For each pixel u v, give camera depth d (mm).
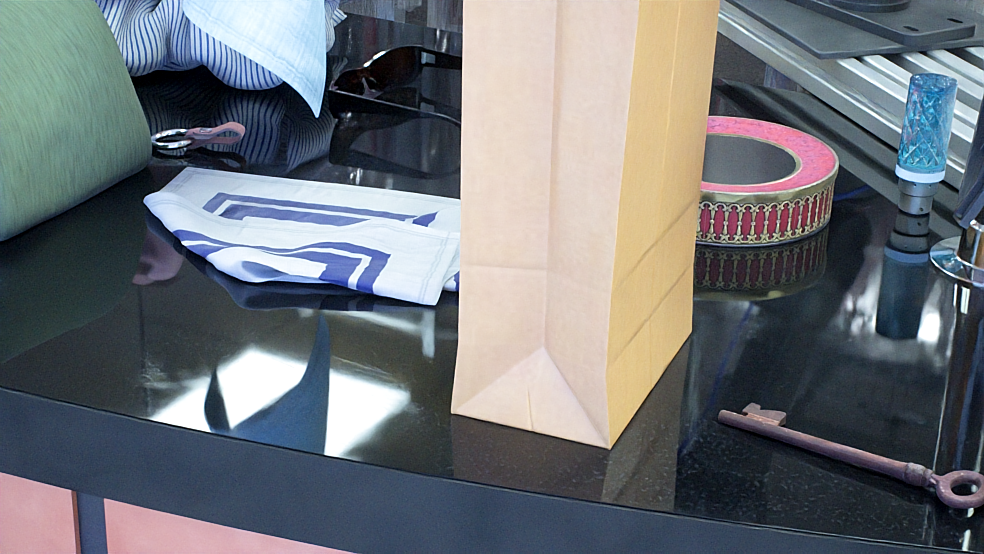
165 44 1397
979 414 943
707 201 1130
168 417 917
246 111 1361
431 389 952
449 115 1365
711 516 842
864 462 882
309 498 898
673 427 921
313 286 1070
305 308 1041
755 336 1022
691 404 944
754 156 1200
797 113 1388
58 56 1157
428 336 1011
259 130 1322
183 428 909
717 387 963
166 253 1110
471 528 876
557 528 862
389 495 882
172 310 1035
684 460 890
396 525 888
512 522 867
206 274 1082
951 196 1232
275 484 901
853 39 1415
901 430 924
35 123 1126
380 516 889
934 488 872
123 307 1037
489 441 902
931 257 1126
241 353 986
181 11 1386
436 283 1058
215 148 1284
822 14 1479
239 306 1042
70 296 1049
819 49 1388
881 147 1320
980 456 902
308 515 903
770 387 964
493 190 869
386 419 921
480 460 885
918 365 993
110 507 989
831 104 1401
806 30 1436
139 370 965
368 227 1130
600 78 820
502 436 907
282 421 916
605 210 844
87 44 1178
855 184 1249
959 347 1016
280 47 1074
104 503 989
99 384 949
